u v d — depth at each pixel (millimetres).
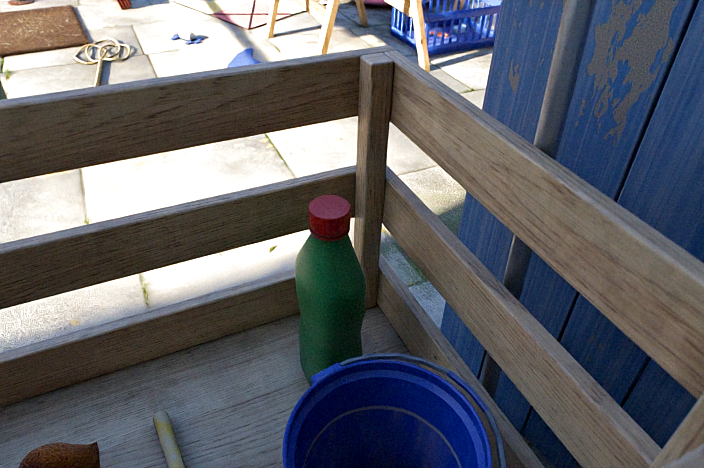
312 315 521
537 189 370
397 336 676
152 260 552
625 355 644
